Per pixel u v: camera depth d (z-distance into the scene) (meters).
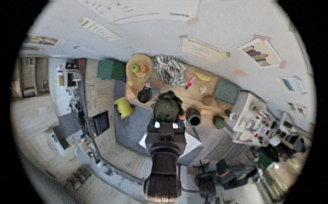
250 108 0.397
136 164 1.747
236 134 0.727
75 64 0.633
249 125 0.410
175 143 0.139
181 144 0.138
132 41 0.304
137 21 0.149
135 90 0.606
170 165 0.097
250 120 0.425
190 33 0.171
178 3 0.072
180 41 0.239
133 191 1.239
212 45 0.187
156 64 0.506
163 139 0.147
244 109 0.428
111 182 1.241
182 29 0.163
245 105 0.418
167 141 0.143
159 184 0.069
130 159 1.839
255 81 0.221
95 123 1.247
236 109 0.517
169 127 0.155
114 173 1.548
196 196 1.269
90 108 1.081
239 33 0.079
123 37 0.259
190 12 0.089
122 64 0.999
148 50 0.419
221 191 1.258
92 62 0.838
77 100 0.910
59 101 0.636
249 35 0.063
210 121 0.596
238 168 1.448
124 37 0.259
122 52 0.513
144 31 0.209
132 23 0.158
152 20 0.143
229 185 1.198
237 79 0.350
